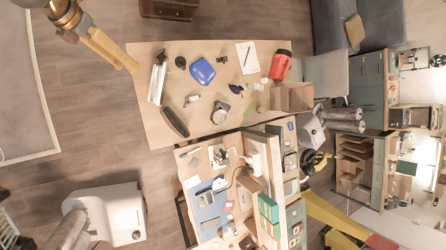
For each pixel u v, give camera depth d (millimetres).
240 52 1015
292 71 1236
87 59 1221
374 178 2193
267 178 885
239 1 1768
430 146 1937
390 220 3103
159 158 1559
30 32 1008
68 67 1166
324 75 1481
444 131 1720
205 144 937
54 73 1126
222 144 968
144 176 1511
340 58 1329
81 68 1209
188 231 1763
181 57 859
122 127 1391
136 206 1174
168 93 857
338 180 2785
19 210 1058
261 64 1103
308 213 2195
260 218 892
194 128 940
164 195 1611
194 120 935
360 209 3587
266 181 900
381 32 2022
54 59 1115
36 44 1042
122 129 1393
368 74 2080
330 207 2036
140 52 777
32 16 999
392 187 2068
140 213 1190
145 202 1468
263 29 1946
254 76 1087
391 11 1867
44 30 1056
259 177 962
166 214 1637
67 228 868
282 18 2060
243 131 1023
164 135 869
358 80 2212
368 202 3849
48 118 1133
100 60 1265
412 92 2013
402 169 2126
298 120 2171
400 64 1850
